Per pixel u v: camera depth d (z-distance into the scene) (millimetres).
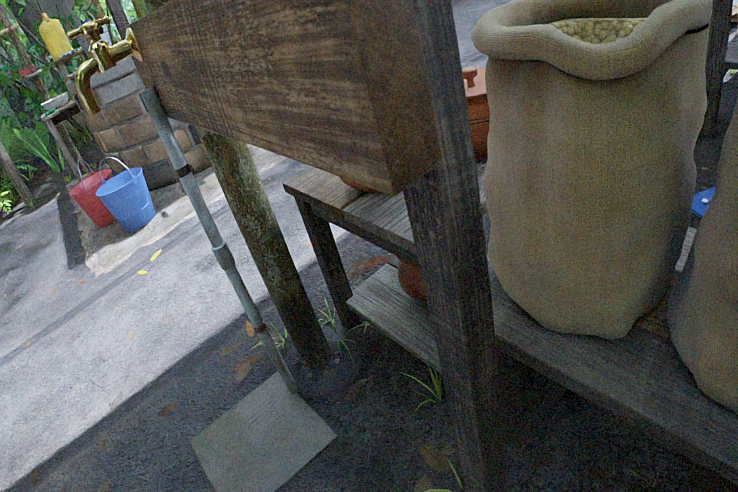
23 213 3192
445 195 343
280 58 316
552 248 501
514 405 733
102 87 2222
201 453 989
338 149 319
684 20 342
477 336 437
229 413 1069
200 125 578
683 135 411
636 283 484
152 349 1365
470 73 766
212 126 536
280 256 949
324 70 280
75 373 1369
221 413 1082
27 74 2911
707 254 380
